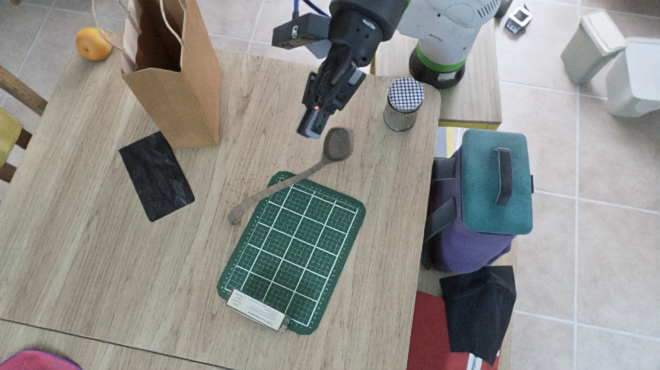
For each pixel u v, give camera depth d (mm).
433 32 1063
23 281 928
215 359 874
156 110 885
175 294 917
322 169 1011
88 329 895
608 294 1649
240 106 1067
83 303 912
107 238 958
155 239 957
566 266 1685
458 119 1205
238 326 895
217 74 1054
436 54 1126
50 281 928
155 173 1007
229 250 948
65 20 2089
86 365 872
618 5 2103
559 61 1998
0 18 2094
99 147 1032
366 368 867
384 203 982
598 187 1793
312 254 941
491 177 905
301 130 646
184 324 897
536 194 1784
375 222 968
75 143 1036
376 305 908
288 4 2114
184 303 911
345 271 932
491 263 1186
